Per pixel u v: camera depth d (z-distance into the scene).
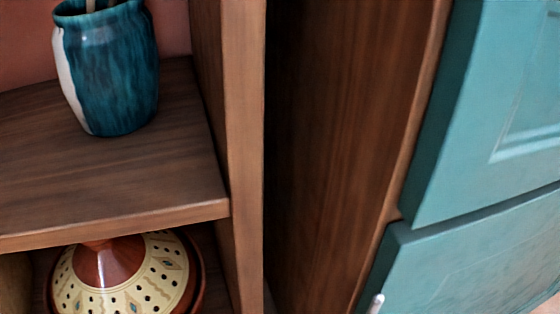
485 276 0.318
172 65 0.501
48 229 0.272
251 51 0.229
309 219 0.351
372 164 0.215
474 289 0.331
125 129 0.367
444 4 0.135
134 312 0.481
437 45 0.147
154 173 0.330
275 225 0.505
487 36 0.126
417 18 0.148
